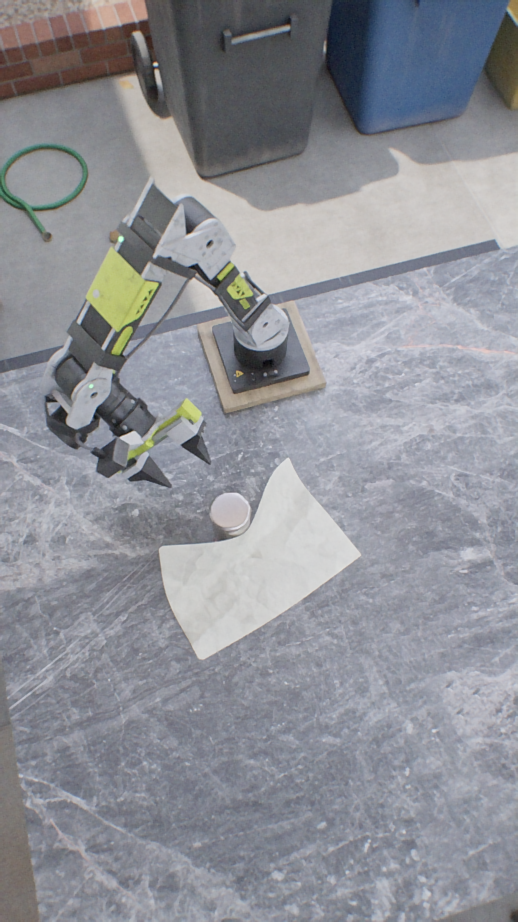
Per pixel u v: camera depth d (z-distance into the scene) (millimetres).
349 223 2472
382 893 872
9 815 1707
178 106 2433
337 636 1005
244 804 917
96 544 1070
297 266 2398
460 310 1235
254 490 1101
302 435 1140
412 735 947
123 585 1043
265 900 872
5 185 2563
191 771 935
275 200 2524
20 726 964
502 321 1223
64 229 2490
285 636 1006
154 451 1134
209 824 909
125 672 991
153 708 970
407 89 2476
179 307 2338
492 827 900
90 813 917
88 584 1045
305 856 891
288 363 1158
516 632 1001
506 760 932
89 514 1091
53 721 966
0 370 1208
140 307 801
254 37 2072
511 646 993
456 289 1254
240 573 1045
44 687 985
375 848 893
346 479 1106
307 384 1158
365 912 864
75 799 925
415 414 1151
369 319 1231
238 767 936
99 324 826
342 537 1065
